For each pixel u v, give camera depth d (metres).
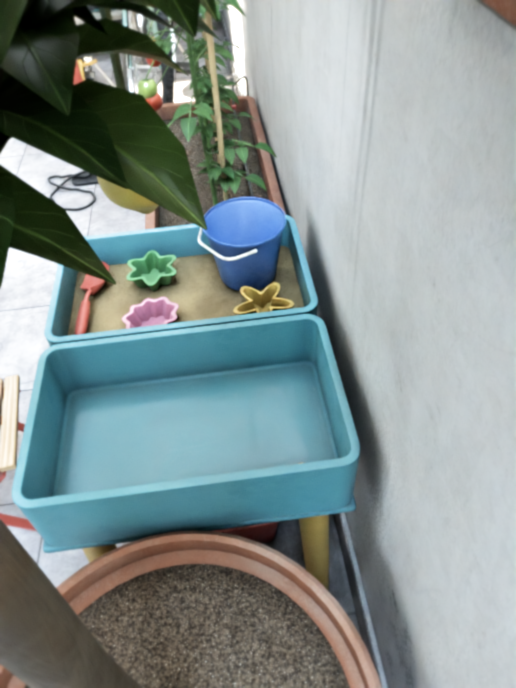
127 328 0.956
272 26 1.286
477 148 0.376
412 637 0.706
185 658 0.697
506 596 0.417
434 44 0.424
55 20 0.207
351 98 0.680
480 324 0.405
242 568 0.773
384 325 0.658
